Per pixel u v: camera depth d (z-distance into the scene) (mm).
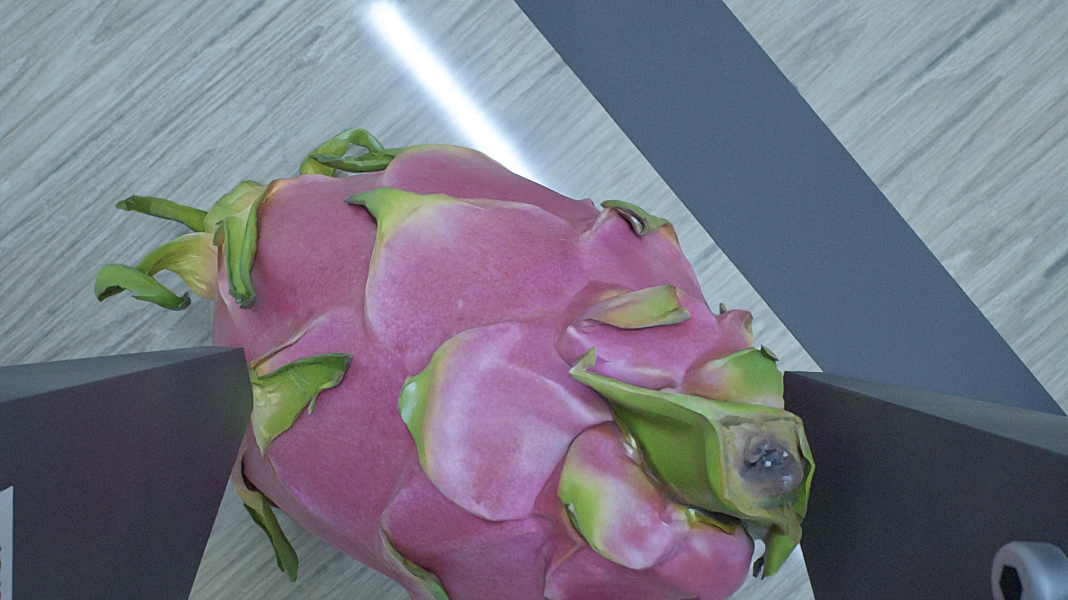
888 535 91
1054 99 205
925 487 84
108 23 201
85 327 200
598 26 203
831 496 107
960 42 205
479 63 202
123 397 87
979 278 204
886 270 204
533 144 203
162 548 99
